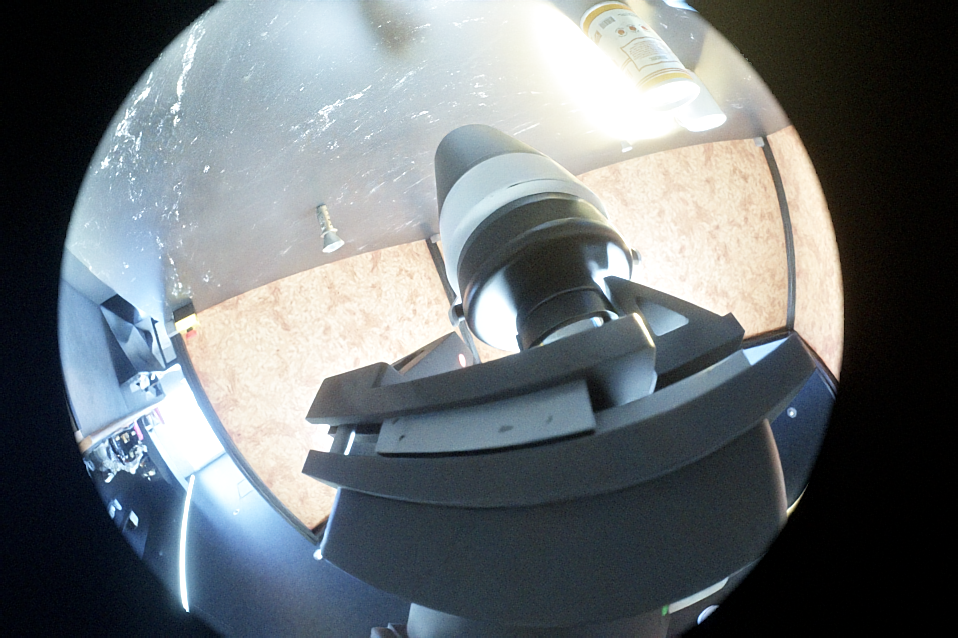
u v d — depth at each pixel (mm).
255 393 588
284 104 121
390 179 405
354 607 565
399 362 84
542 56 144
